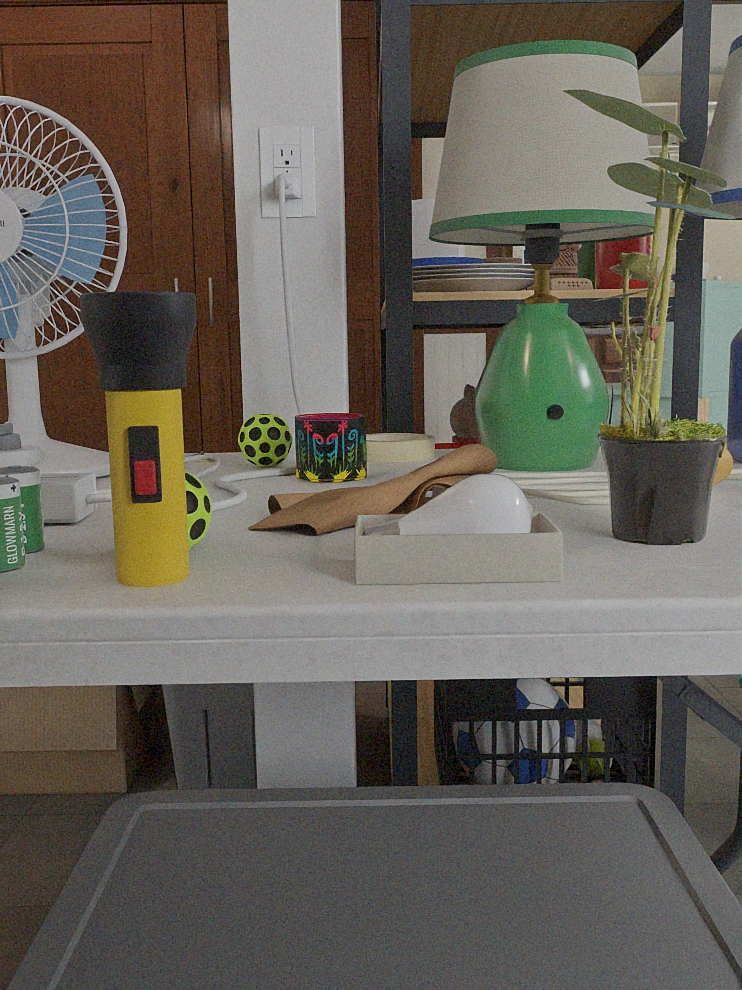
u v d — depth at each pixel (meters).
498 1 1.314
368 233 3.481
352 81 3.395
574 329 1.059
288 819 1.014
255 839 0.975
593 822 0.997
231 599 0.560
